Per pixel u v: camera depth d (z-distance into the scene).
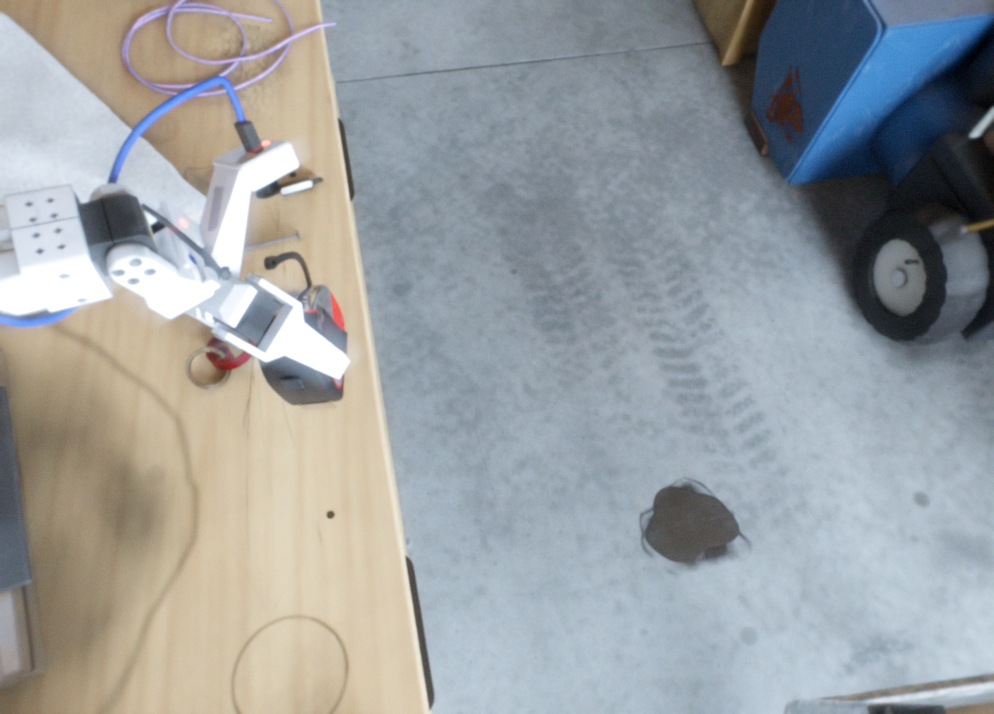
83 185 0.637
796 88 1.709
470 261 1.693
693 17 2.148
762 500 1.472
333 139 0.691
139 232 0.334
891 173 1.688
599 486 1.463
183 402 0.559
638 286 1.692
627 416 1.538
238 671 0.475
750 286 1.714
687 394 1.572
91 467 0.530
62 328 0.581
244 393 0.565
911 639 1.366
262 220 0.642
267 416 0.558
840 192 1.870
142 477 0.530
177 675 0.472
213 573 0.502
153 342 0.580
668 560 1.404
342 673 0.479
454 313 1.625
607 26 2.104
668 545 1.416
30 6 0.743
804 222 1.816
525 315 1.635
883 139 1.681
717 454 1.512
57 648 0.475
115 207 0.339
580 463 1.483
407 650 0.488
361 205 1.746
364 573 0.509
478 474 1.457
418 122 1.882
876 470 1.520
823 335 1.665
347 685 0.476
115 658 0.474
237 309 0.398
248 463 0.540
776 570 1.409
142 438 0.543
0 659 0.448
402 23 2.051
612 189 1.822
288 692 0.472
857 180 1.893
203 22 0.752
